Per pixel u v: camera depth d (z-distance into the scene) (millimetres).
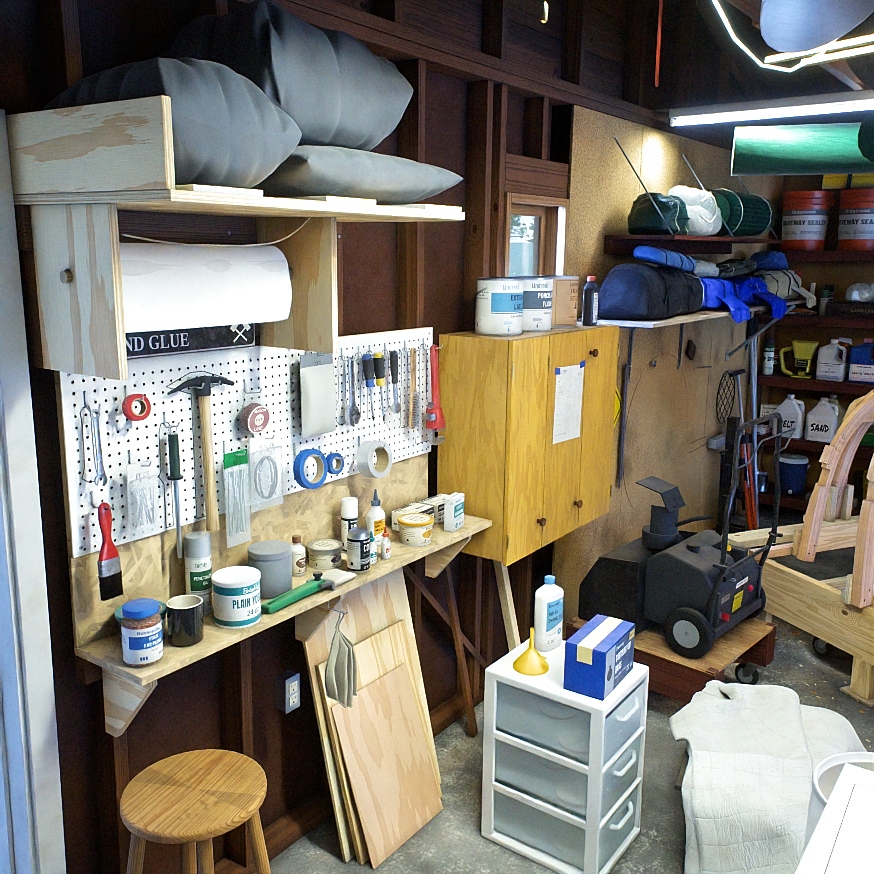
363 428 2728
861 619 3675
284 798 2835
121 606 2057
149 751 2365
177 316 1859
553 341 3080
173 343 2079
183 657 1972
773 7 1377
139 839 1968
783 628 4388
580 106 3637
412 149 2837
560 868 2643
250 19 1810
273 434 2344
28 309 1826
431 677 3455
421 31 2902
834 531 4317
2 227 1753
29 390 1840
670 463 5047
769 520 6150
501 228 3287
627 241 4087
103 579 1962
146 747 2355
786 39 1406
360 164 1961
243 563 2398
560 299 3308
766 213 4926
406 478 2960
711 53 4998
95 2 1976
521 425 2972
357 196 2040
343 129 2039
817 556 5437
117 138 1546
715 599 3351
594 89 3927
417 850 2739
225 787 2019
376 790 2724
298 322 2212
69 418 1909
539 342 2999
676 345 4883
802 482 6093
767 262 5330
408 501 2986
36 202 1722
